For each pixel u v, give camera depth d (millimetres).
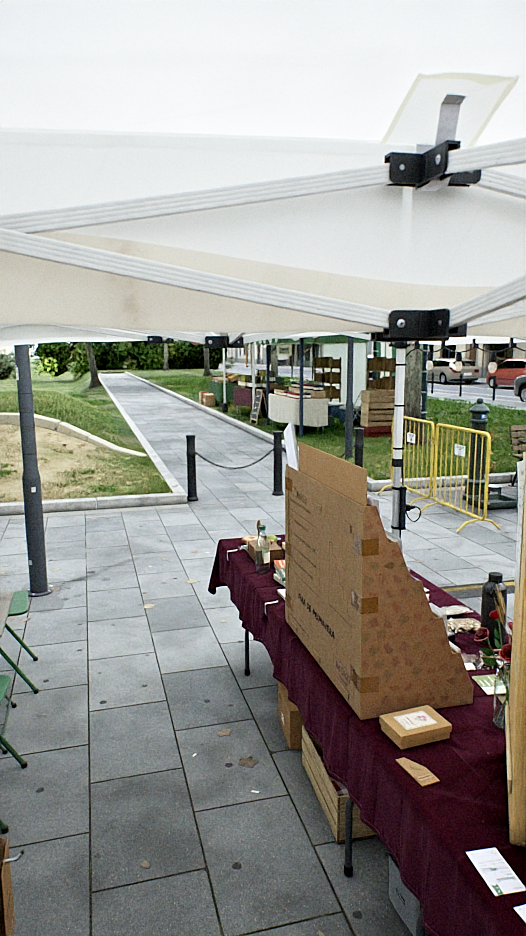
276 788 2853
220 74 960
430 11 878
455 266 1228
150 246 1078
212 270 1108
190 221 1093
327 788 2624
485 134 1152
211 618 4648
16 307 1046
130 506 7968
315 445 12341
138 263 1025
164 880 2375
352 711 2043
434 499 7616
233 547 3746
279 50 917
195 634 4388
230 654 4096
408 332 1152
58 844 2553
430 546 6312
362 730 1954
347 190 1151
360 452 8770
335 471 2099
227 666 3940
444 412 18276
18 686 3740
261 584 3150
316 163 1130
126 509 7869
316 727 2300
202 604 4903
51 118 988
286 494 2602
